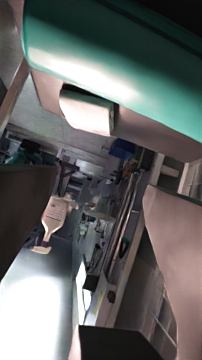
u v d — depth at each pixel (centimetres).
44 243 101.3
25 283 371.4
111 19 29.2
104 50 31.3
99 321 120.6
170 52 31.2
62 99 61.9
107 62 32.6
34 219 8.0
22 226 7.0
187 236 6.5
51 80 60.4
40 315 287.3
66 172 398.6
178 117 39.8
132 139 84.6
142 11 29.8
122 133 81.8
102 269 173.6
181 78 33.1
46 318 284.9
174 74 32.8
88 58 32.6
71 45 31.4
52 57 33.9
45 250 101.4
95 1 28.4
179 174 130.3
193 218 6.4
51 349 226.7
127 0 29.3
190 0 27.9
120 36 30.1
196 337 5.5
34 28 30.2
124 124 73.5
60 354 223.3
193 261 6.1
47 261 539.7
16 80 96.7
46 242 101.7
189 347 5.7
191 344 5.6
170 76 33.0
